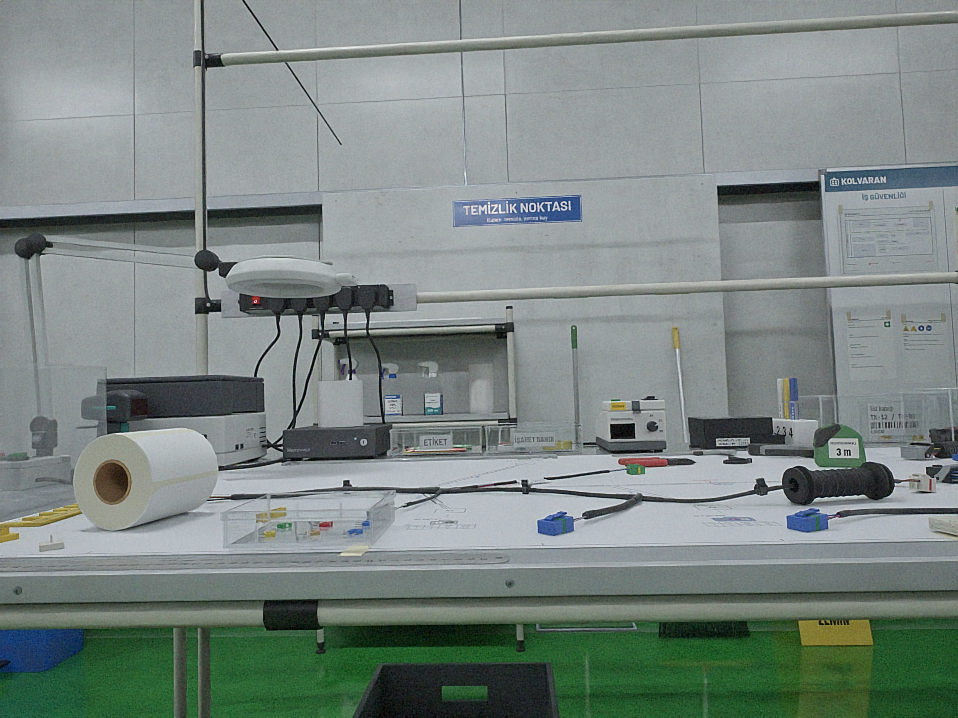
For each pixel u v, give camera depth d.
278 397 3.109
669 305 2.855
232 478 1.031
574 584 0.447
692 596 0.455
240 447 1.251
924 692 2.049
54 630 2.465
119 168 3.214
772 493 0.728
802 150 3.037
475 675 1.383
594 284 2.878
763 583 0.440
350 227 2.952
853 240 2.825
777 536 0.518
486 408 2.666
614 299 2.870
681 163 3.064
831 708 1.965
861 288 2.814
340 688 2.203
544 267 2.894
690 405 2.827
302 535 0.536
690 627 2.537
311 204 2.987
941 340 2.784
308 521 0.644
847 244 2.825
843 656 2.339
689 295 2.853
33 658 2.414
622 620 0.458
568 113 3.106
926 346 2.786
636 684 2.166
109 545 0.560
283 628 0.469
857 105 3.034
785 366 2.988
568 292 1.502
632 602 0.455
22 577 0.468
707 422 1.288
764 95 3.060
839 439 0.936
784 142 3.043
